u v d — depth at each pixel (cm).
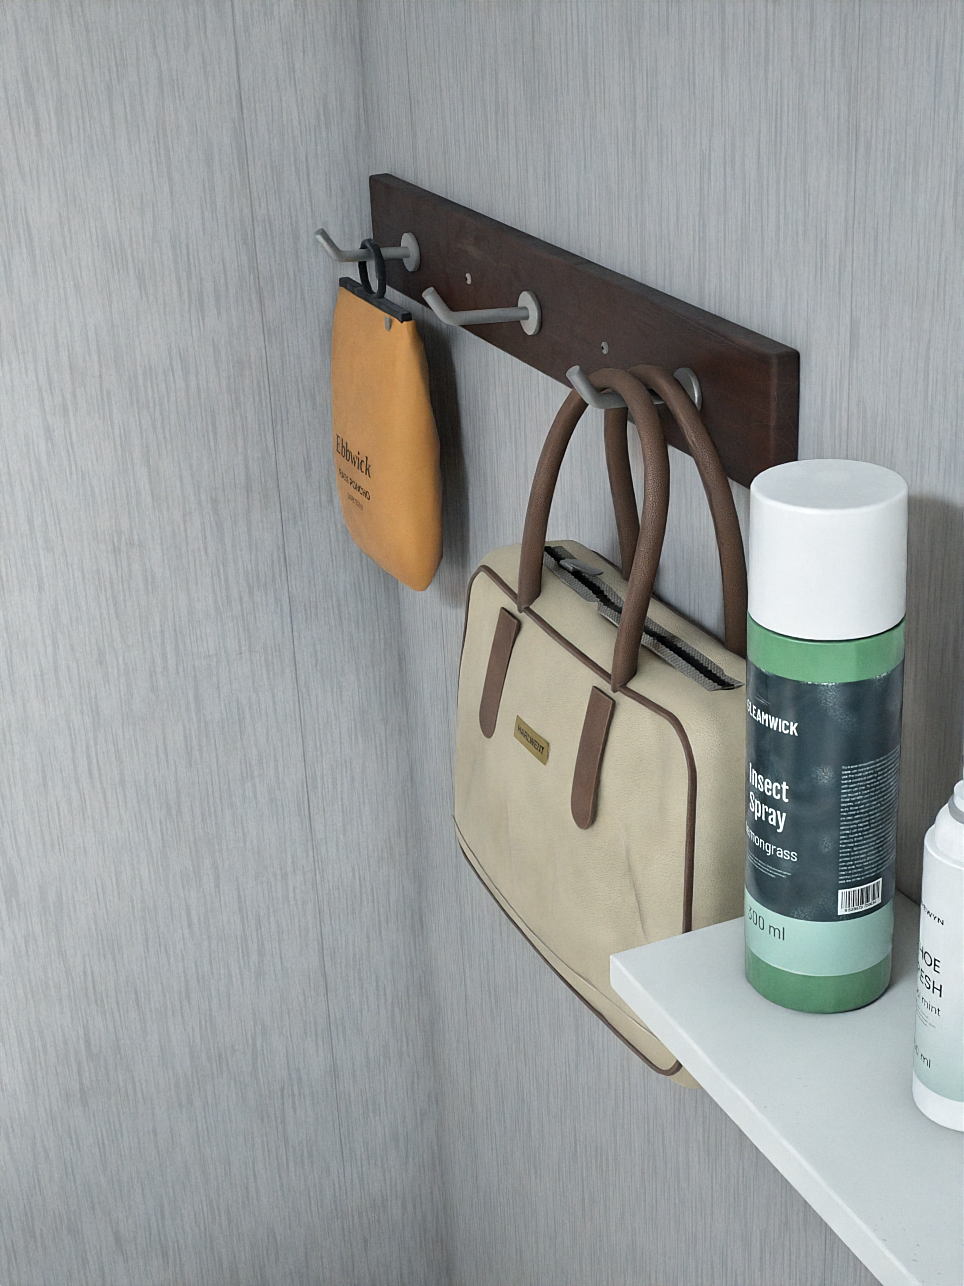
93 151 134.8
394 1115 175.3
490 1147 164.4
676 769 94.2
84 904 155.2
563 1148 147.9
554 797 103.6
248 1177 171.2
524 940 146.4
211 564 149.2
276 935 163.5
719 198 98.1
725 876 95.3
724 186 97.4
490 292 123.0
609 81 106.2
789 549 78.4
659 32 100.2
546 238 117.6
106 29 132.2
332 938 165.8
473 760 116.2
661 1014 87.6
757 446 96.4
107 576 146.2
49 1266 166.2
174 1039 163.1
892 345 86.9
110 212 136.7
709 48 96.0
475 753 115.9
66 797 151.3
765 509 78.7
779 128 91.7
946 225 81.6
